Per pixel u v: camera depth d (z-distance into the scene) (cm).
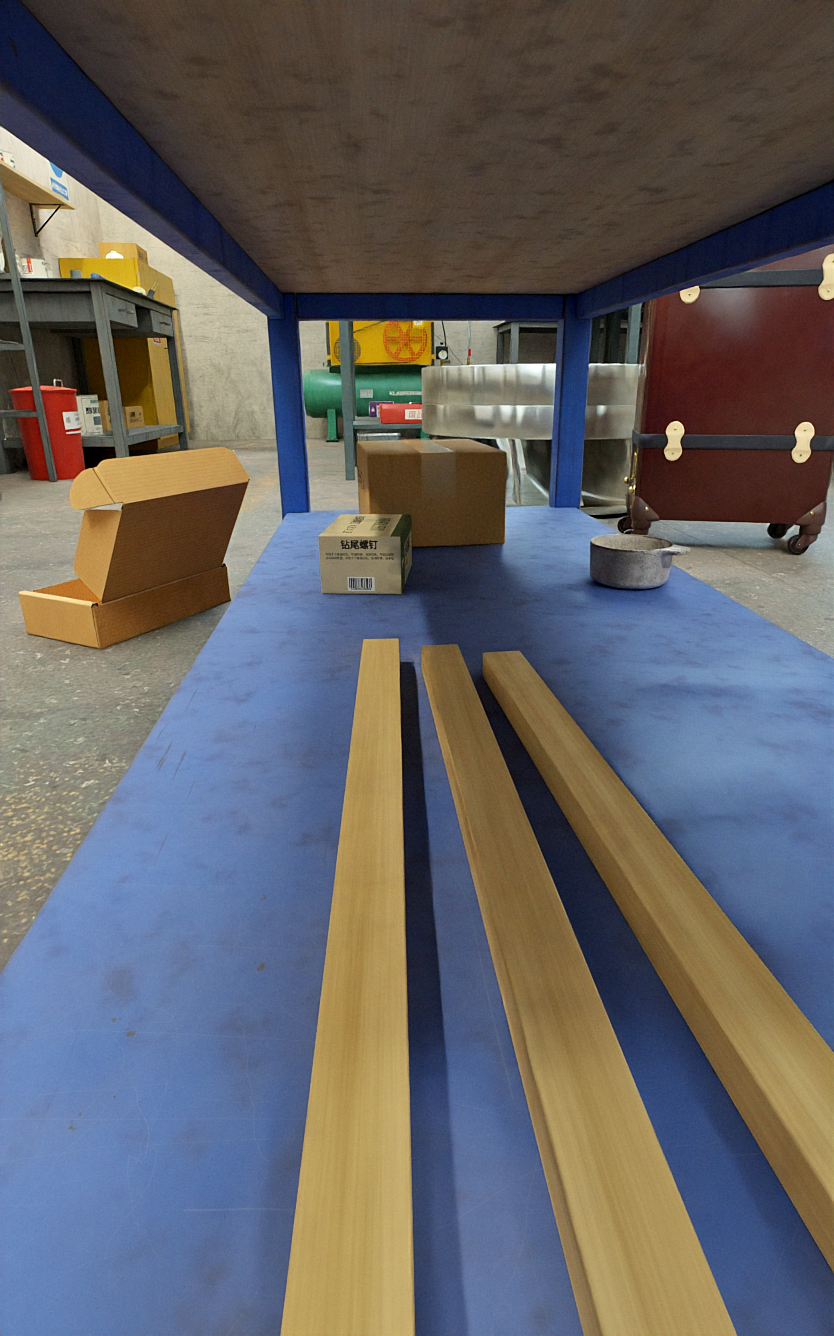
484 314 123.5
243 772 43.3
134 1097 23.5
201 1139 22.2
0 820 67.3
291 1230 19.8
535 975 25.7
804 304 150.9
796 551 169.6
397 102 39.9
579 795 36.9
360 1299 16.6
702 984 25.2
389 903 29.3
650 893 29.8
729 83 37.8
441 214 65.9
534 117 42.3
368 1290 16.8
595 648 63.3
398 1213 18.3
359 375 515.3
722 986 25.1
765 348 155.0
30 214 398.2
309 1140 20.1
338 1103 21.1
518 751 45.6
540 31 32.1
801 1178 19.9
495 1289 18.5
